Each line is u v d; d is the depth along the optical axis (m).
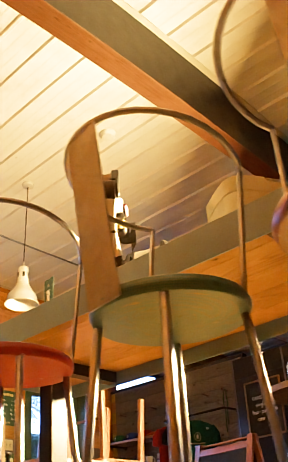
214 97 3.865
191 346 2.208
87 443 1.020
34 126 4.307
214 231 1.415
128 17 3.369
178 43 3.667
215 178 5.086
